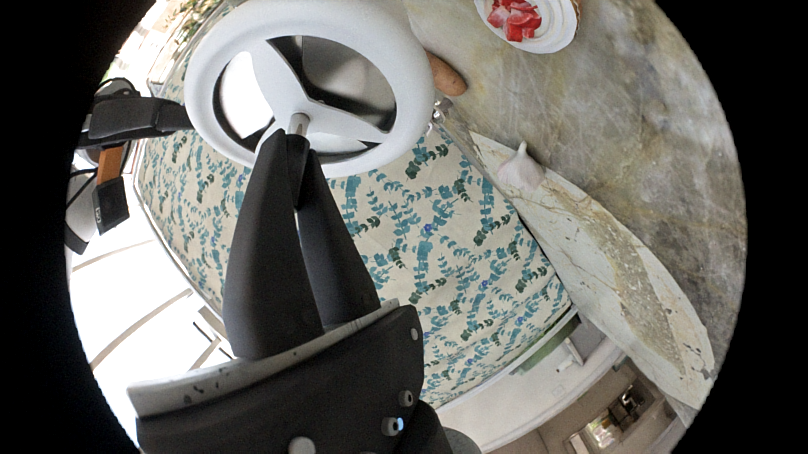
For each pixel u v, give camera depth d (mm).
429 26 151
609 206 159
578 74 84
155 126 61
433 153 447
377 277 526
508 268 539
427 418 55
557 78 105
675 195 59
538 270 548
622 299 233
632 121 69
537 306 590
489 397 1445
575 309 577
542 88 129
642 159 81
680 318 76
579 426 1879
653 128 53
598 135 113
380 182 449
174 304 847
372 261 521
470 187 483
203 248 465
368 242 506
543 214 350
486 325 583
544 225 385
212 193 426
